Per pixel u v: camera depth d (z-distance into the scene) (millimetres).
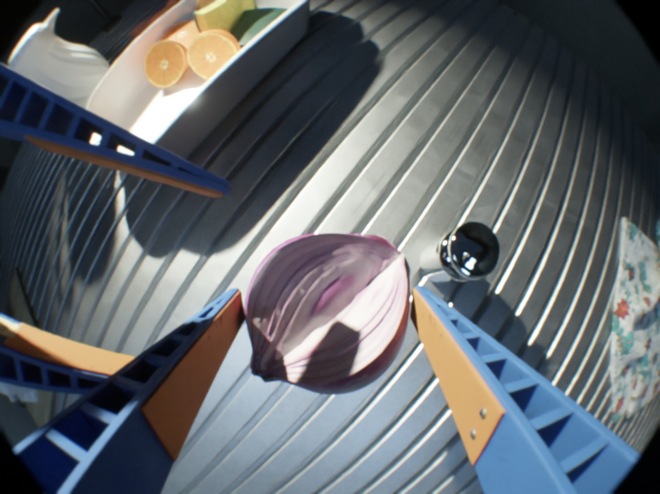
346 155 268
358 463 218
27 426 287
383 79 281
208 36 232
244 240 263
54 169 322
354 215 258
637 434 149
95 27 946
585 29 393
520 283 233
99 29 989
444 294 239
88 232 286
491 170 254
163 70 274
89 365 59
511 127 261
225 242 264
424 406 223
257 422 244
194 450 230
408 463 213
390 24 298
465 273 163
